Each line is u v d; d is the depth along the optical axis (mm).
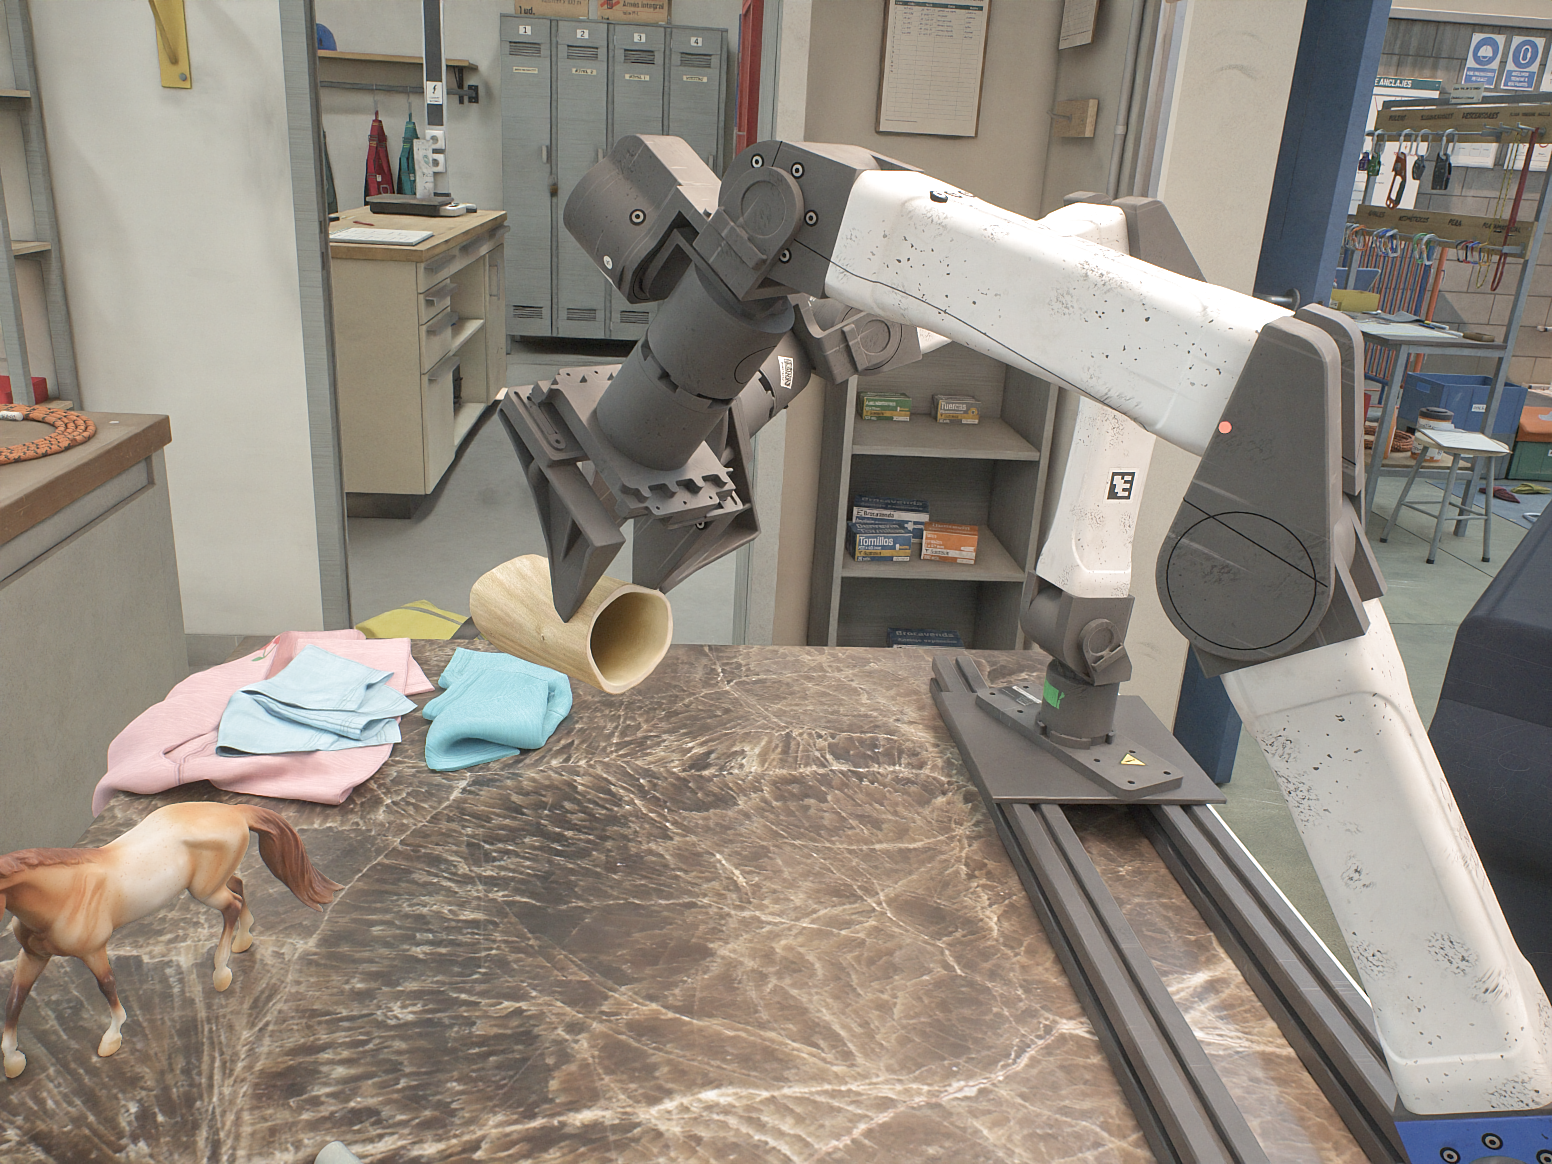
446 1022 766
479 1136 681
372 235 4067
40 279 2678
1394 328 4714
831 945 861
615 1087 722
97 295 2698
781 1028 778
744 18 5075
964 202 514
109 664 1556
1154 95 2075
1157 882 960
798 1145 688
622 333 7257
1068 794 990
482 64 7197
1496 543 4672
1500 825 1534
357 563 3744
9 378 2693
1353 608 453
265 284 2716
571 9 6768
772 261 540
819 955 850
